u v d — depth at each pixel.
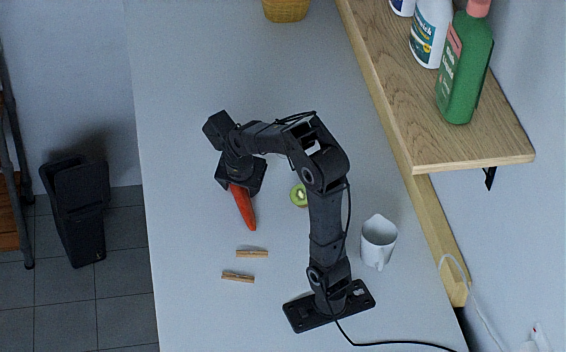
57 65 2.974
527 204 1.630
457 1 1.870
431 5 1.647
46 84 3.021
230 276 1.977
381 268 1.952
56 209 2.914
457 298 1.968
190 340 1.870
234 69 2.496
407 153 1.561
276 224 2.102
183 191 2.165
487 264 1.844
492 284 1.828
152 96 2.404
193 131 2.314
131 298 3.055
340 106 2.403
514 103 1.644
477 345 1.943
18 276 3.103
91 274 3.120
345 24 2.639
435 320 1.928
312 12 2.697
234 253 2.037
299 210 2.136
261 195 2.165
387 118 2.306
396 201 2.168
